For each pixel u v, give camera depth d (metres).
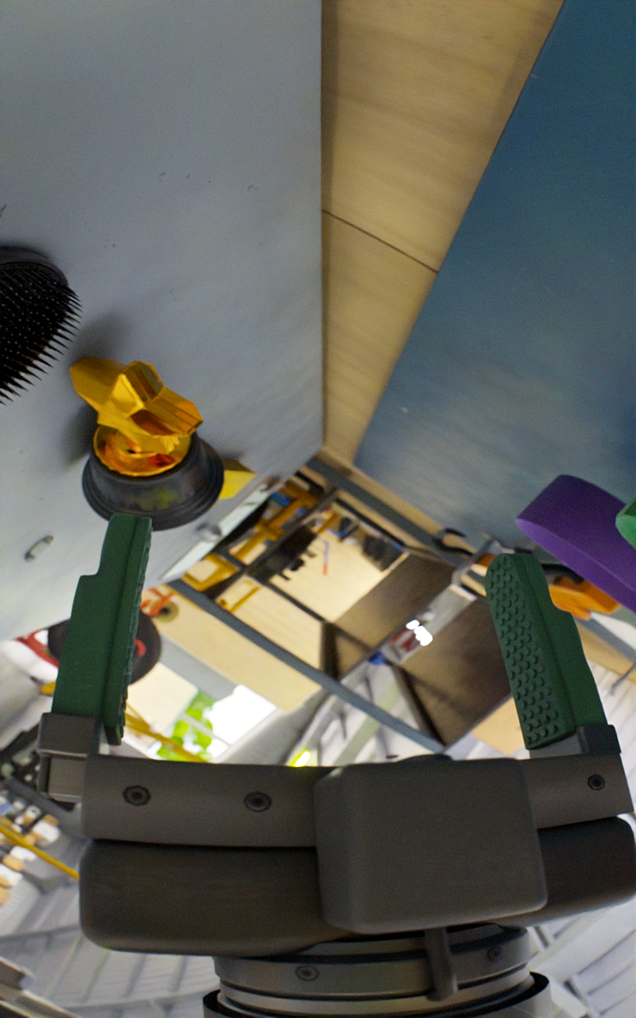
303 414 0.867
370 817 0.080
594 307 0.247
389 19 0.130
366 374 0.665
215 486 0.376
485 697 1.790
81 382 0.262
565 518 0.382
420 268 0.343
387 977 0.067
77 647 0.123
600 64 0.102
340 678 1.716
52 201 0.152
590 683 0.150
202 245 0.253
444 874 0.074
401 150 0.226
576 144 0.148
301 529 1.883
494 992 0.067
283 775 0.102
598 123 0.131
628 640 1.148
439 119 0.188
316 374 0.700
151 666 3.886
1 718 6.819
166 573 1.159
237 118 0.172
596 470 0.446
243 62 0.137
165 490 0.331
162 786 0.094
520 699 0.161
